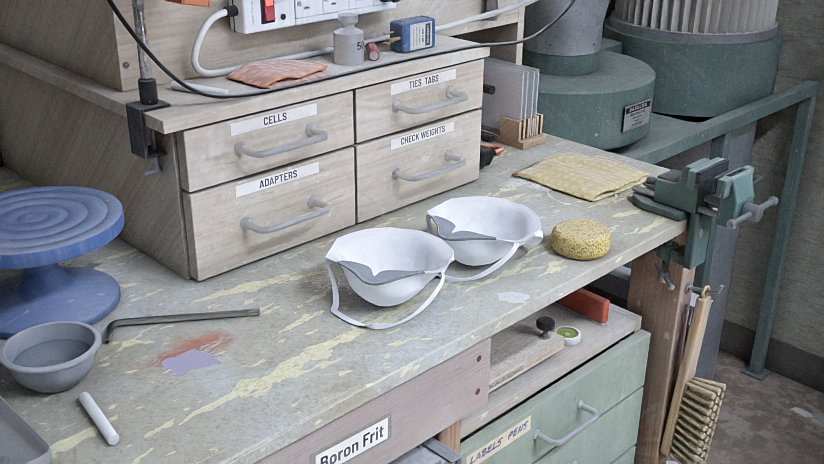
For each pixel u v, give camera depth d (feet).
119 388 2.766
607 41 6.891
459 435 3.482
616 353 4.448
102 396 2.727
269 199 3.495
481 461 3.849
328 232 3.769
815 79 7.345
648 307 4.652
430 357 2.966
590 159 4.562
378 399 2.863
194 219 3.279
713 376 8.125
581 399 4.316
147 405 2.687
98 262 3.550
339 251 3.303
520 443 4.037
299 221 3.469
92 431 2.571
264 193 3.469
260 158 3.406
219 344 2.999
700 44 6.523
